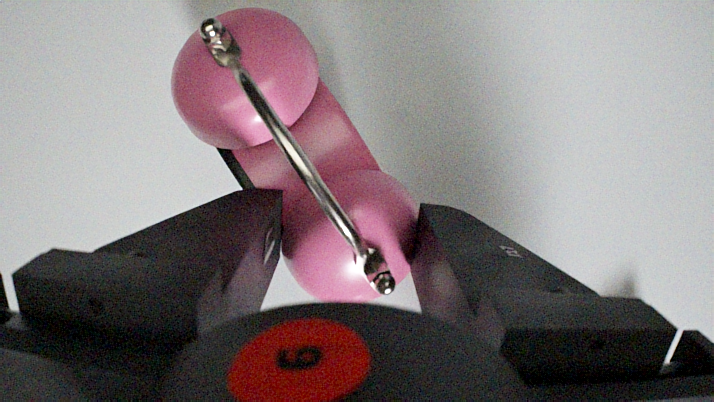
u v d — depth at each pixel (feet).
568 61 0.925
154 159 0.831
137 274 0.211
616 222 0.994
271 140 0.485
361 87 0.871
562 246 0.978
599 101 0.948
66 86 0.785
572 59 0.926
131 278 0.207
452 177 0.920
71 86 0.786
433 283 0.367
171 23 0.802
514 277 0.307
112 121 0.809
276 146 0.485
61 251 0.225
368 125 0.882
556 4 0.905
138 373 0.168
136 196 0.835
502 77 0.908
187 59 0.422
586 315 0.216
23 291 0.193
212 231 0.334
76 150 0.805
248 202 0.411
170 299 0.194
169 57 0.810
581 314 0.217
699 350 0.222
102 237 0.834
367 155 0.501
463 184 0.925
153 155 0.830
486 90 0.907
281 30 0.421
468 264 0.321
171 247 0.297
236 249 0.306
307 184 0.338
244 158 0.483
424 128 0.899
